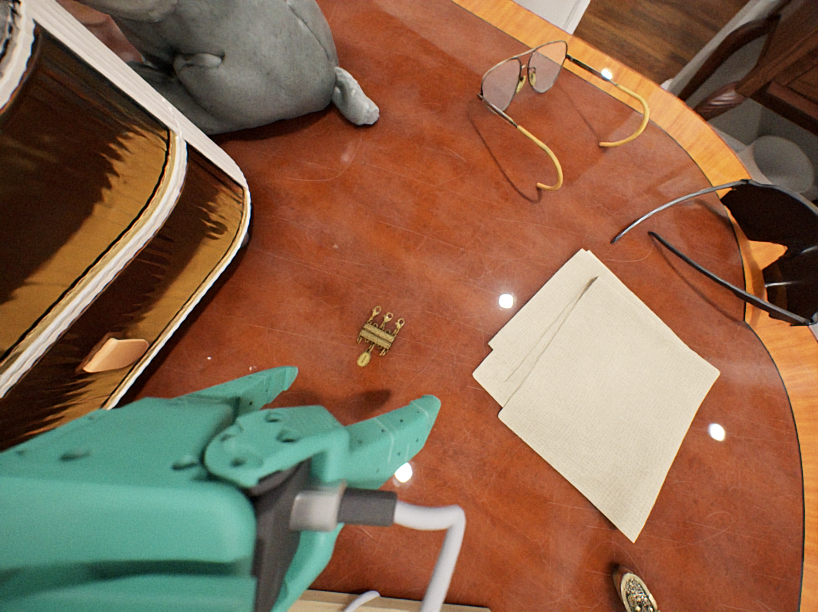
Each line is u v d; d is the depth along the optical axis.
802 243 0.245
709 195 0.298
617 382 0.225
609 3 1.540
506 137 0.291
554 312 0.239
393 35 0.314
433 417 0.121
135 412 0.067
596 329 0.235
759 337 0.258
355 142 0.271
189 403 0.075
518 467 0.209
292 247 0.237
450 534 0.071
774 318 0.249
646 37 1.493
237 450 0.062
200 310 0.216
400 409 0.112
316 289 0.229
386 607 0.173
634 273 0.263
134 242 0.140
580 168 0.290
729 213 0.294
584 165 0.292
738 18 0.932
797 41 0.612
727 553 0.207
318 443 0.069
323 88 0.241
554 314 0.239
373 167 0.266
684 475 0.219
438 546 0.190
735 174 0.309
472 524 0.196
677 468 0.220
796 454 0.232
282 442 0.067
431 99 0.295
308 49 0.213
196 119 0.229
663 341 0.233
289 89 0.219
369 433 0.092
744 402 0.240
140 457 0.055
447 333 0.230
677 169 0.303
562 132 0.301
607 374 0.226
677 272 0.268
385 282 0.236
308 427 0.073
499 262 0.252
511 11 0.345
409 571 0.185
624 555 0.200
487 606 0.184
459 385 0.220
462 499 0.199
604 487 0.203
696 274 0.269
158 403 0.073
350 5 0.320
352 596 0.176
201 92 0.211
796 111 0.677
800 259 0.248
